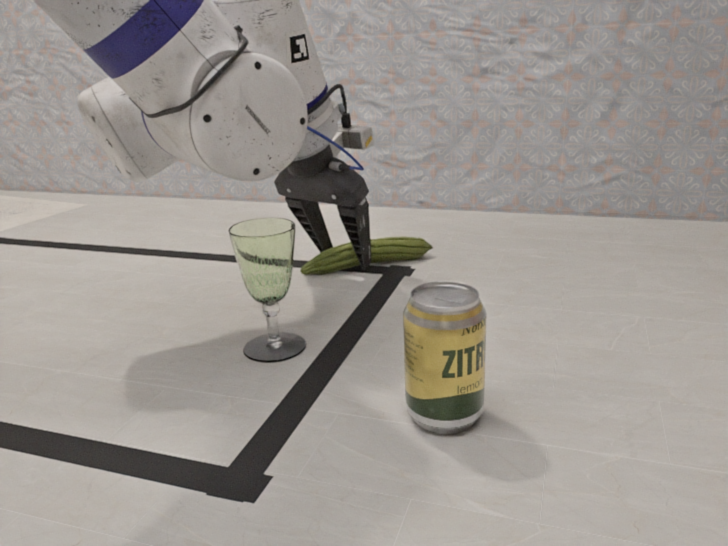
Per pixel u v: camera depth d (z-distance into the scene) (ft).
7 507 1.498
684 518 1.370
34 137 4.572
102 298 2.702
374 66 3.611
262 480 1.546
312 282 2.769
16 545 1.382
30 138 4.586
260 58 1.569
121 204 4.265
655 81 3.189
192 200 4.284
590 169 3.437
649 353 2.051
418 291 1.681
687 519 1.367
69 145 4.497
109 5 1.380
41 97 4.426
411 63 3.539
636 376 1.922
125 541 1.379
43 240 3.551
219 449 1.672
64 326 2.449
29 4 4.190
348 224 2.628
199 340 2.283
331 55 3.667
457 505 1.437
